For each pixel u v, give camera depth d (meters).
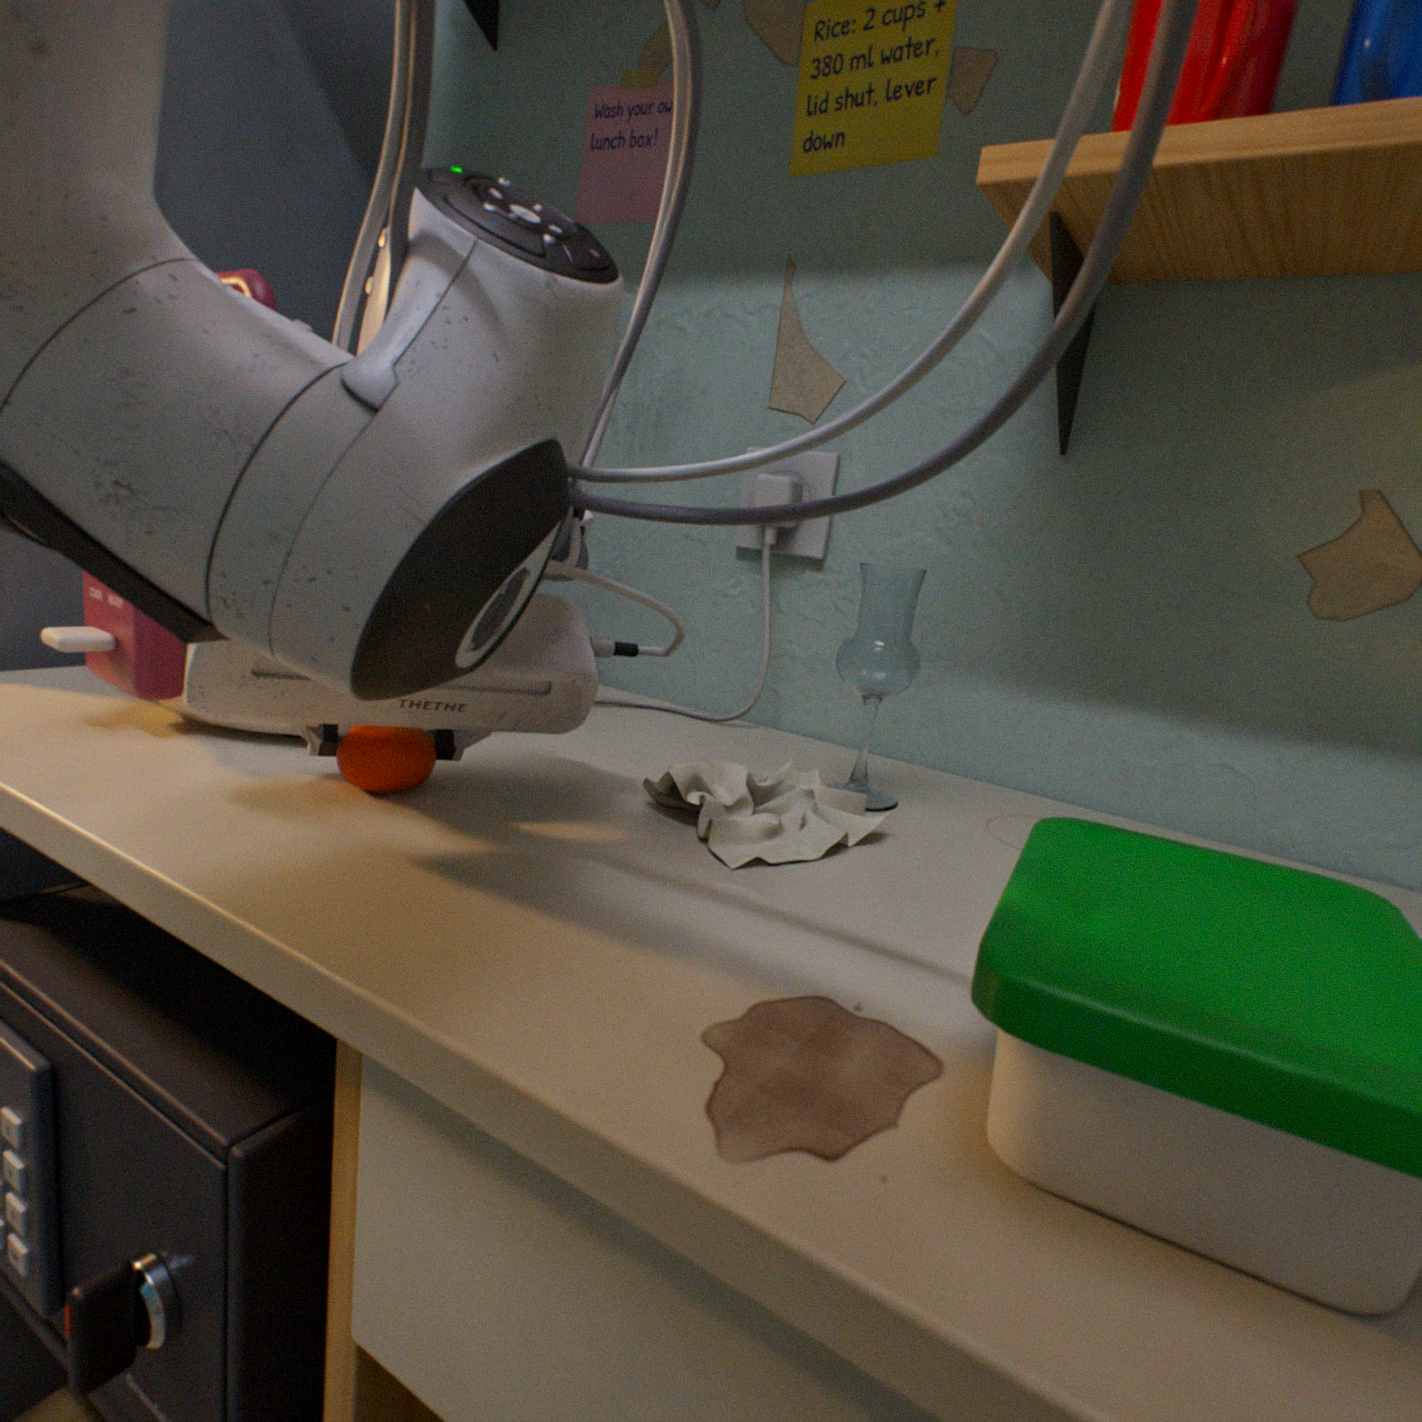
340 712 0.455
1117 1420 0.187
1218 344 0.569
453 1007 0.305
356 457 0.242
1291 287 0.546
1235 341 0.564
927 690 0.699
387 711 0.463
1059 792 0.655
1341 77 0.440
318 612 0.246
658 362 0.794
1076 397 0.611
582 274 0.280
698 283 0.763
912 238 0.663
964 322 0.223
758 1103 0.274
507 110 0.849
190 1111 0.446
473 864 0.421
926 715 0.702
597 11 0.783
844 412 0.707
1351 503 0.543
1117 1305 0.216
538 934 0.362
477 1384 0.319
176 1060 0.481
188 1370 0.476
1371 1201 0.212
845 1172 0.249
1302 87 0.532
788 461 0.729
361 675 0.260
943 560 0.680
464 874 0.410
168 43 0.709
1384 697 0.546
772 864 0.465
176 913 0.370
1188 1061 0.216
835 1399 0.236
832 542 0.726
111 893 0.399
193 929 0.364
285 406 0.240
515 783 0.545
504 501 0.266
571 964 0.342
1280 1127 0.209
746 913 0.404
